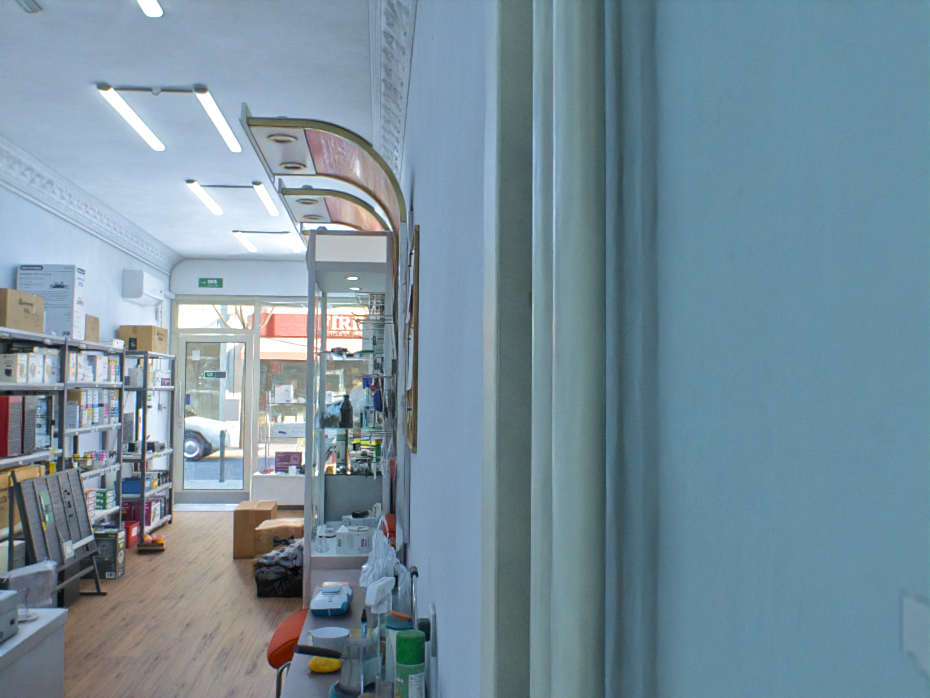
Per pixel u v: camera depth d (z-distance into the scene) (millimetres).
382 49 4024
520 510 471
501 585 468
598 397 352
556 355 357
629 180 398
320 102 4885
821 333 221
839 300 212
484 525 511
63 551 5495
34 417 5589
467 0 1207
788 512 238
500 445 472
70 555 5592
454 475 1313
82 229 7630
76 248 7488
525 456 473
